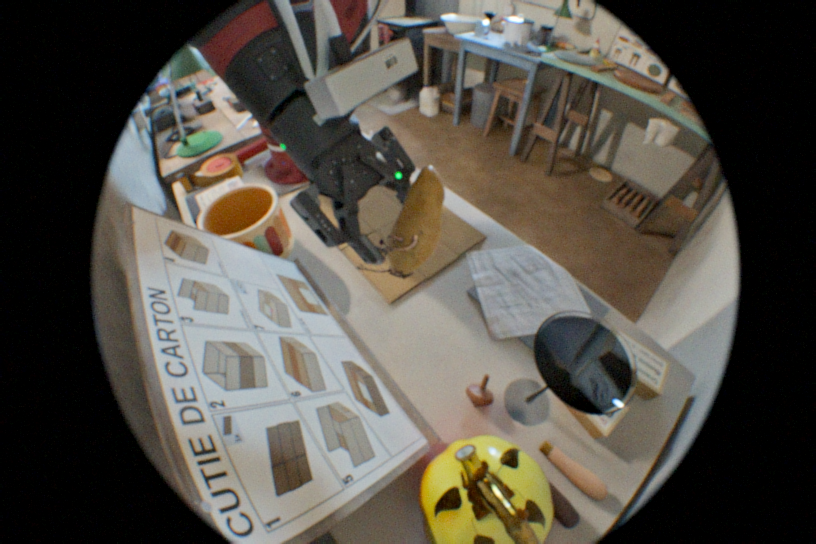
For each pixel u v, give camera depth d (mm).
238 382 245
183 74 687
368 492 245
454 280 576
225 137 928
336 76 158
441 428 414
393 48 186
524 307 531
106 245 311
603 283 1513
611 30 1593
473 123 2573
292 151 245
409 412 408
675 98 1321
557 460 365
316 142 235
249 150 822
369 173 286
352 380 385
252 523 153
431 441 385
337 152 264
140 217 313
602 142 2141
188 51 665
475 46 1969
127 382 225
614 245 1686
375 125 2601
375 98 2999
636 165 2021
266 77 204
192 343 240
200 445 173
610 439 394
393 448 324
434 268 586
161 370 194
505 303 537
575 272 1560
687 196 1815
